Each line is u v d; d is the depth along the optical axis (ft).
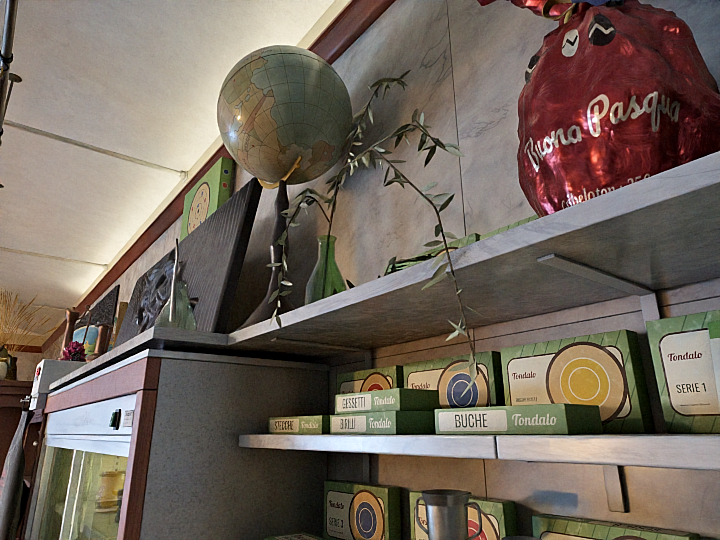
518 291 2.079
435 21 3.690
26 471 8.921
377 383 3.174
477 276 1.872
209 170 6.825
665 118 1.487
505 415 1.858
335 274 4.121
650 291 2.045
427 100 3.585
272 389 3.549
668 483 1.919
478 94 3.176
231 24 5.628
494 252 1.661
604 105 1.549
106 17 5.759
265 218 5.493
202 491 3.077
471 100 3.217
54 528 6.341
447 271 1.821
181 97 6.857
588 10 1.722
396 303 2.262
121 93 6.953
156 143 7.924
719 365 1.685
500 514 2.307
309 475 3.554
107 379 3.866
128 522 2.780
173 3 5.481
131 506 2.809
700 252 1.632
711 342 1.735
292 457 3.509
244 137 3.667
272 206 5.404
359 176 4.116
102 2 5.569
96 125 7.706
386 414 2.289
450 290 2.057
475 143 3.113
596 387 2.057
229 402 3.330
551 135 1.667
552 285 1.995
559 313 2.429
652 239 1.518
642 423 1.894
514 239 1.606
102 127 7.735
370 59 4.339
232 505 3.168
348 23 4.623
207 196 6.670
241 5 5.383
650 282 1.963
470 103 3.219
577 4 1.963
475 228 2.977
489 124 3.048
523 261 1.709
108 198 9.850
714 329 1.746
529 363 2.324
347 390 3.424
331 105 3.699
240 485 3.232
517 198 2.768
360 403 2.529
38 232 11.884
